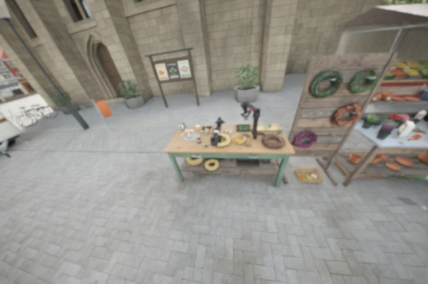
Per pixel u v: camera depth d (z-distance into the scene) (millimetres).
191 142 1922
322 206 1676
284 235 1472
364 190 1769
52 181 2684
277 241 1433
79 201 2182
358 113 1425
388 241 1279
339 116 1476
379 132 1406
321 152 1914
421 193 1608
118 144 3672
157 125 4431
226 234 1554
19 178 2900
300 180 1970
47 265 1432
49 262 1457
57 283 1290
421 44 4464
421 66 3442
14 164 3474
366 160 1522
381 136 1397
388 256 1184
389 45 4689
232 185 2122
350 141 2649
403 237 1279
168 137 3658
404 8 2888
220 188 2101
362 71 1202
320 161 2254
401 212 1472
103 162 3042
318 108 1524
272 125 2048
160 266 1363
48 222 1900
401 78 3458
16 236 1747
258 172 2014
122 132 4315
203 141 1907
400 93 1513
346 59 1190
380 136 1405
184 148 1818
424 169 1630
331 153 1898
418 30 4251
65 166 3097
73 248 1573
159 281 1263
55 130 5402
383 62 1150
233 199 1920
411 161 1765
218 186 2137
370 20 4180
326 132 1701
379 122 1600
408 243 1232
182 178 2264
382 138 1400
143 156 3057
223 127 2187
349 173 1771
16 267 1425
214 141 1539
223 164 2246
